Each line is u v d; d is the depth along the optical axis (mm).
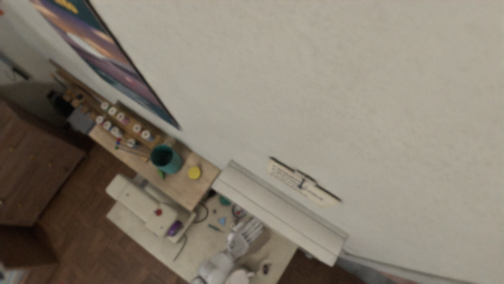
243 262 1218
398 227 292
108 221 1993
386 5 87
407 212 238
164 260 1219
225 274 874
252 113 255
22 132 1433
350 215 376
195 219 1268
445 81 98
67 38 455
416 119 127
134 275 1865
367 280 1852
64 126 2189
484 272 246
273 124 247
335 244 508
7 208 1551
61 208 2022
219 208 1300
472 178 136
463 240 213
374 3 89
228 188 545
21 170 1551
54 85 1897
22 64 1567
